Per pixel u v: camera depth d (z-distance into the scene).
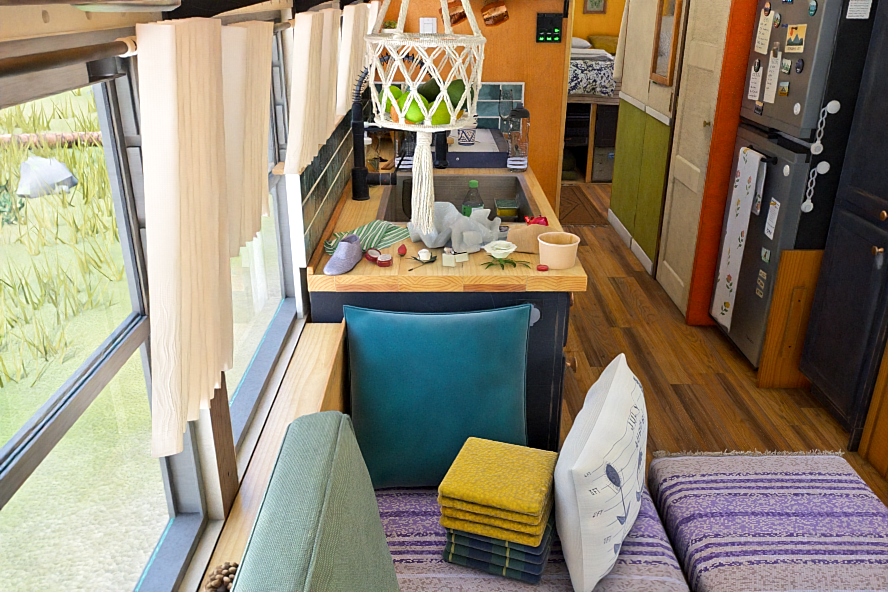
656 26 3.956
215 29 0.778
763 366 2.939
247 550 0.823
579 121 5.906
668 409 2.820
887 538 1.484
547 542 1.373
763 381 2.966
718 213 3.318
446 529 1.387
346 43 2.054
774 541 1.468
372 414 1.583
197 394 0.822
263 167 1.106
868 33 2.478
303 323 1.645
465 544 1.386
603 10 6.908
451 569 1.408
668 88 3.828
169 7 0.442
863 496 1.608
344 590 0.829
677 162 3.708
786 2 2.701
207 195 0.786
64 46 0.634
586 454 1.296
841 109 2.576
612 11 6.925
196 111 0.730
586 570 1.315
